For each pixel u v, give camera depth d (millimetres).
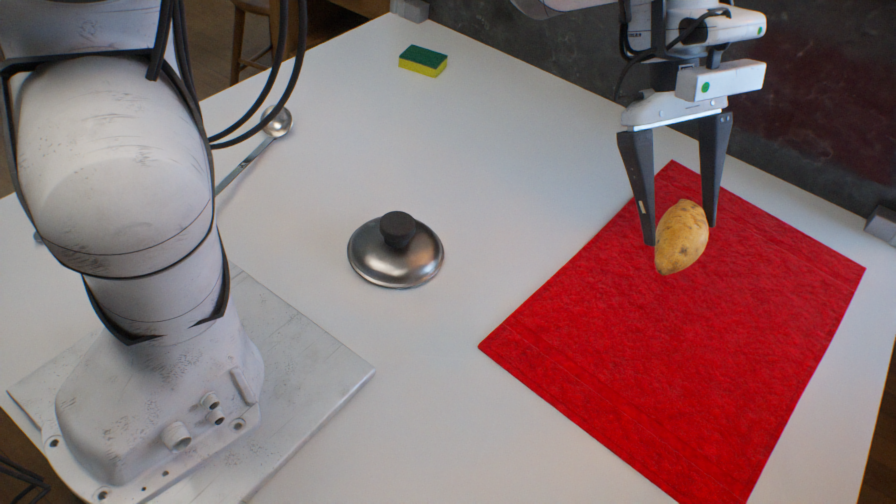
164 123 353
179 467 579
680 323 793
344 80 1119
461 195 930
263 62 2454
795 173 1026
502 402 691
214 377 564
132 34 394
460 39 1273
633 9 585
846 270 897
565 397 699
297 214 866
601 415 688
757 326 803
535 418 681
